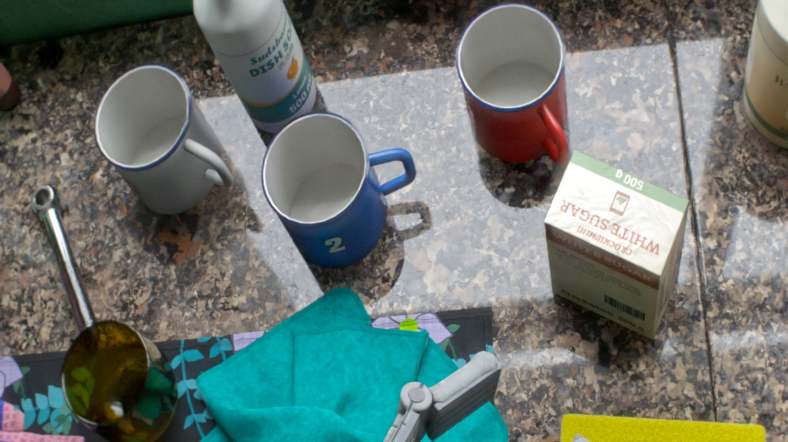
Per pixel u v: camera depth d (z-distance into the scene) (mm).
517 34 954
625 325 909
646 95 971
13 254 1016
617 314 896
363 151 925
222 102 1029
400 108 1001
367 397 916
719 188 936
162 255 992
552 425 898
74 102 1055
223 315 967
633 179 809
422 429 534
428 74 1007
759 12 843
